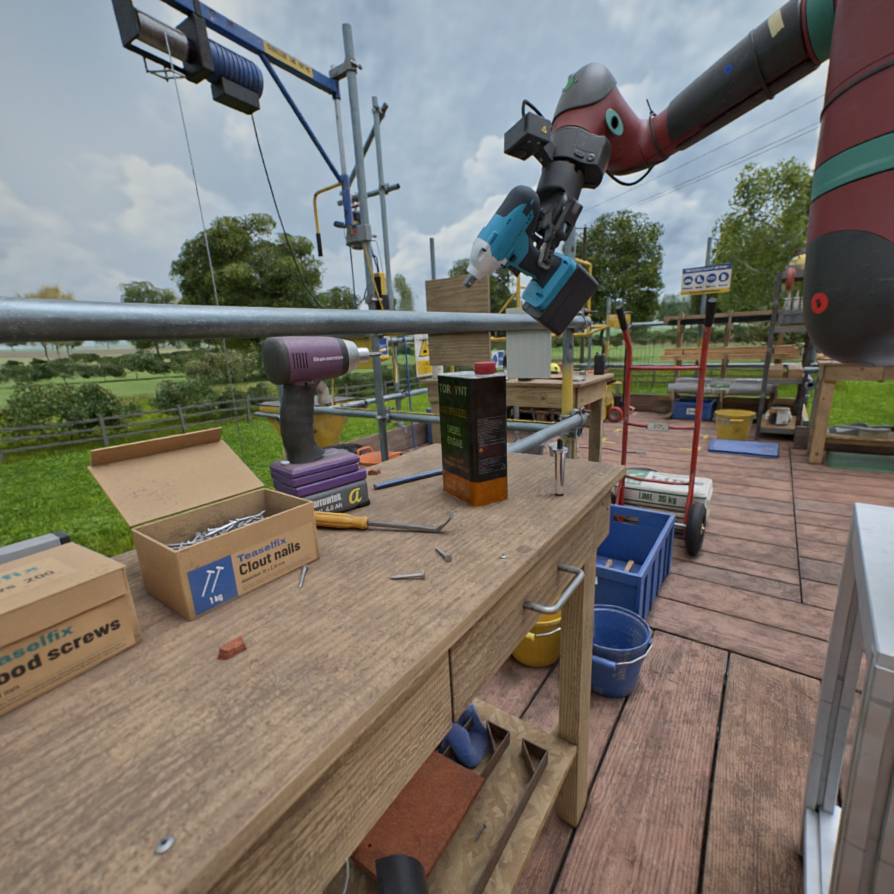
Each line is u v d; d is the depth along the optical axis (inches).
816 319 19.90
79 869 9.21
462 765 35.66
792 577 76.15
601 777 43.58
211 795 10.37
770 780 42.96
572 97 29.42
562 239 29.01
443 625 16.00
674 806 40.84
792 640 61.21
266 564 19.11
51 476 533.65
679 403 207.74
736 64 26.64
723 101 27.74
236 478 22.59
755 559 82.37
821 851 32.22
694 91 28.67
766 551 85.09
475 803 32.93
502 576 19.08
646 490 94.67
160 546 16.85
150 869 9.08
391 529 24.30
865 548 24.32
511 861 29.35
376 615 16.76
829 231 18.87
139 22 68.32
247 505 22.24
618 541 82.13
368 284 102.08
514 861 29.34
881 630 17.99
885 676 17.00
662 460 146.25
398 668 14.00
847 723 32.39
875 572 22.03
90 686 13.94
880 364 19.63
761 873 36.13
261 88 82.70
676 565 81.51
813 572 77.43
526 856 29.63
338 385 1030.20
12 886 9.06
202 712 12.68
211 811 10.03
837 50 18.69
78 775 11.12
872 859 19.03
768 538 90.17
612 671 51.22
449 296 95.74
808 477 124.20
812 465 134.33
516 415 177.09
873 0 17.51
